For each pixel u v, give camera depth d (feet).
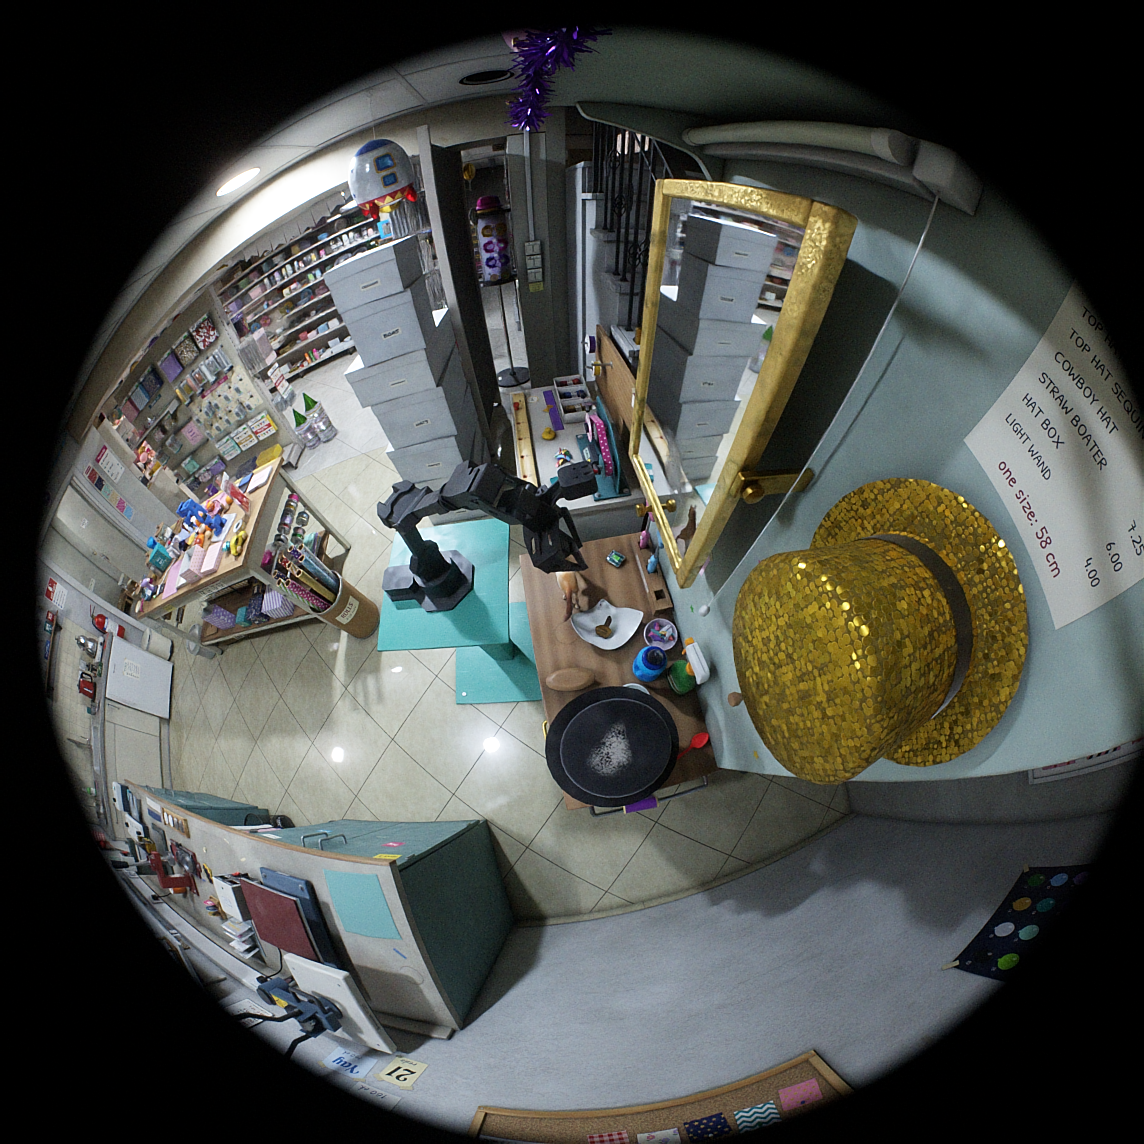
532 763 4.992
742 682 1.028
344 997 0.697
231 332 3.553
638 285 2.890
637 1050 0.903
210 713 4.505
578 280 4.314
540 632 3.092
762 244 0.541
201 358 3.384
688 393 1.290
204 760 3.912
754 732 1.882
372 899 1.710
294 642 5.588
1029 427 0.257
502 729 5.208
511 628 5.920
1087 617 0.177
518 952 2.764
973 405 0.389
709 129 0.380
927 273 0.312
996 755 0.399
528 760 5.010
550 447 3.840
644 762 1.845
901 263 0.362
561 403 4.007
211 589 3.316
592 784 1.789
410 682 5.451
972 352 0.325
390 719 5.133
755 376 0.840
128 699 2.441
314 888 1.614
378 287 2.417
